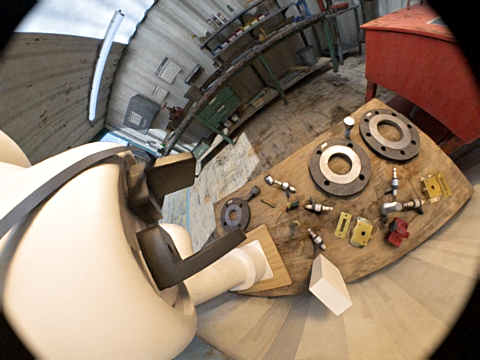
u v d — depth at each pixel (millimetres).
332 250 179
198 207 1945
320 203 243
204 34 717
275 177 369
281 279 221
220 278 167
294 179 319
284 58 1086
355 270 118
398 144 92
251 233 342
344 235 172
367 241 120
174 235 174
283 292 207
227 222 424
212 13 467
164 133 1887
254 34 770
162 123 1733
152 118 1394
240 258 252
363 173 167
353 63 567
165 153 1601
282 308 180
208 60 1055
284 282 212
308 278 187
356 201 175
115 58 482
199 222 1777
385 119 118
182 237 181
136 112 1206
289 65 1179
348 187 190
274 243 292
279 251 272
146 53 686
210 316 170
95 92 533
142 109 1212
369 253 111
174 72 1067
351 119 174
